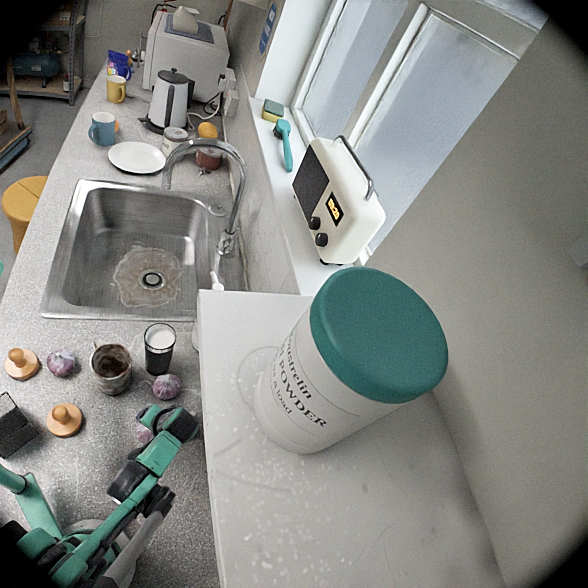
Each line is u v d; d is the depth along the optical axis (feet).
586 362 0.706
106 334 2.411
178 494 1.976
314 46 3.175
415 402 1.081
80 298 3.030
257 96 3.537
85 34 8.248
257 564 0.652
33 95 8.374
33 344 2.149
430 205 1.196
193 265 3.829
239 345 0.963
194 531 1.882
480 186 1.003
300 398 0.649
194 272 3.773
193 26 4.521
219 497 0.709
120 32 8.526
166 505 1.144
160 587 1.630
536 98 0.822
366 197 1.927
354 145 2.590
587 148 0.706
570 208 0.754
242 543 0.668
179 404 2.320
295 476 0.799
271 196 2.578
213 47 4.529
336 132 2.897
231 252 3.102
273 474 0.783
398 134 2.139
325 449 0.871
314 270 2.173
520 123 0.873
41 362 2.105
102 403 2.120
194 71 4.705
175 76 3.842
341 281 0.626
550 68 0.772
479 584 0.773
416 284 1.245
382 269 1.432
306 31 3.074
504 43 1.309
